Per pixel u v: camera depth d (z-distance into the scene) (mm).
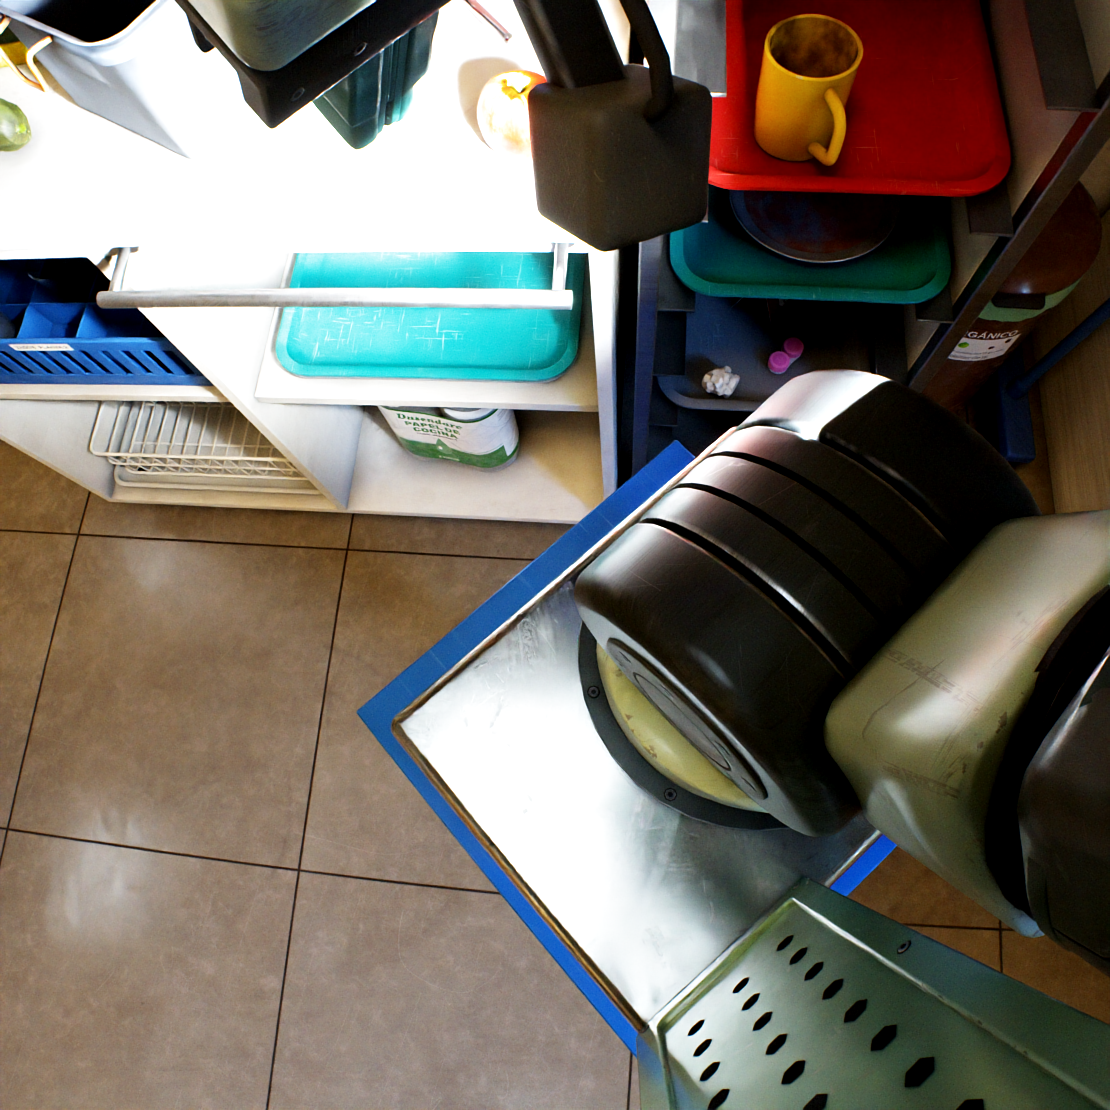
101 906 1322
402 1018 1233
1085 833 122
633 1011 346
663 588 210
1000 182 670
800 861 360
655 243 715
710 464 242
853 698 185
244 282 981
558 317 1013
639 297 800
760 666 195
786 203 834
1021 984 156
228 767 1380
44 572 1527
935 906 1219
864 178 655
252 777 1371
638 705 306
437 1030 1224
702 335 1115
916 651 180
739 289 791
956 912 1213
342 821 1336
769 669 194
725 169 687
